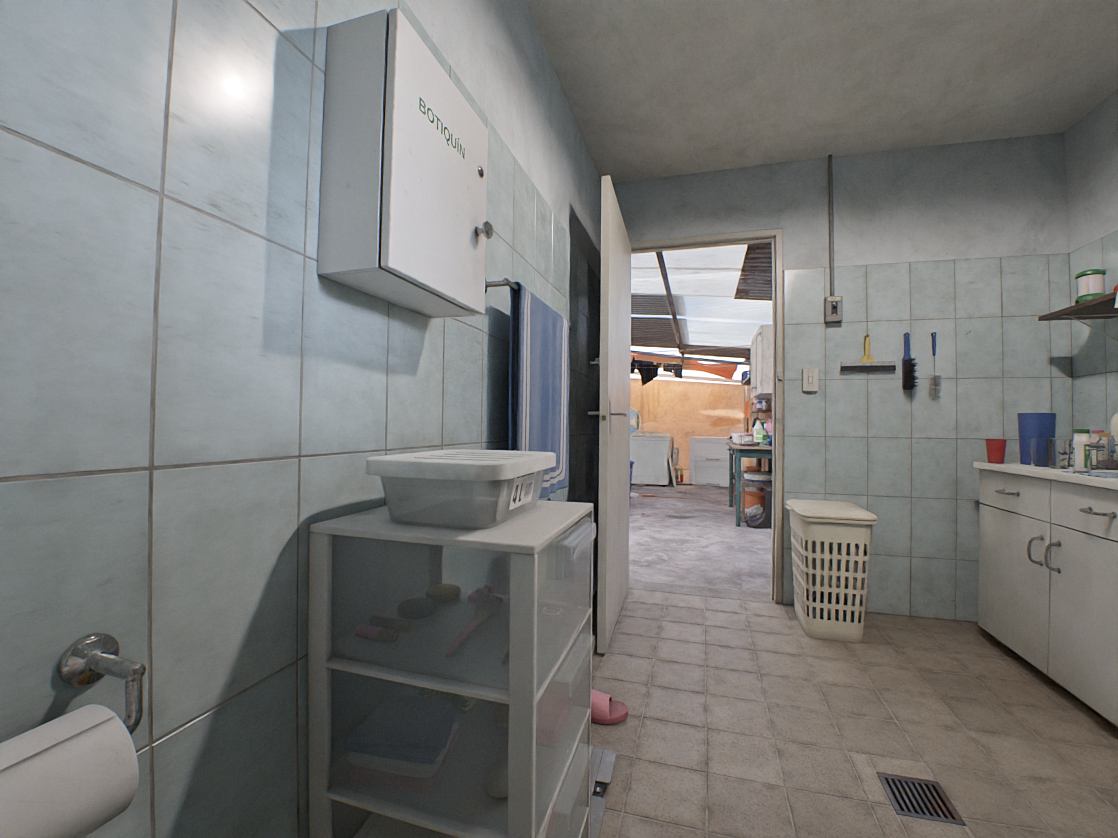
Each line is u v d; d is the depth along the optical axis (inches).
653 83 77.01
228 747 22.57
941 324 90.71
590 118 86.41
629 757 52.11
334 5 28.92
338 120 27.90
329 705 26.99
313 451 27.97
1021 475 71.03
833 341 96.17
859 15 62.49
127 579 18.54
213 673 21.94
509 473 26.36
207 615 21.71
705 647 78.67
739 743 54.37
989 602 78.52
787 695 64.27
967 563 88.57
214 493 22.10
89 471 17.36
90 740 14.20
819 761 51.18
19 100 15.12
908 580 91.35
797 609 90.23
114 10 17.66
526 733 23.26
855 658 74.62
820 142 92.19
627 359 101.87
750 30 65.77
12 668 15.09
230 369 22.87
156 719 19.45
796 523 87.81
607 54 70.91
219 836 21.96
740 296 174.04
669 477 289.46
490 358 51.71
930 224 91.77
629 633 83.86
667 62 72.31
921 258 92.13
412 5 37.34
